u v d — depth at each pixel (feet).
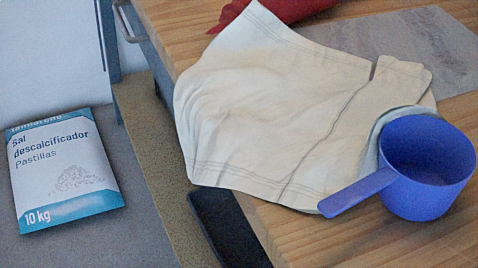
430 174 1.548
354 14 2.342
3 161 5.687
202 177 1.662
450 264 1.290
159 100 5.609
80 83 6.191
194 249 4.125
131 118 5.376
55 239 4.865
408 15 2.355
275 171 1.562
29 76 5.845
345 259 1.322
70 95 6.233
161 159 4.919
